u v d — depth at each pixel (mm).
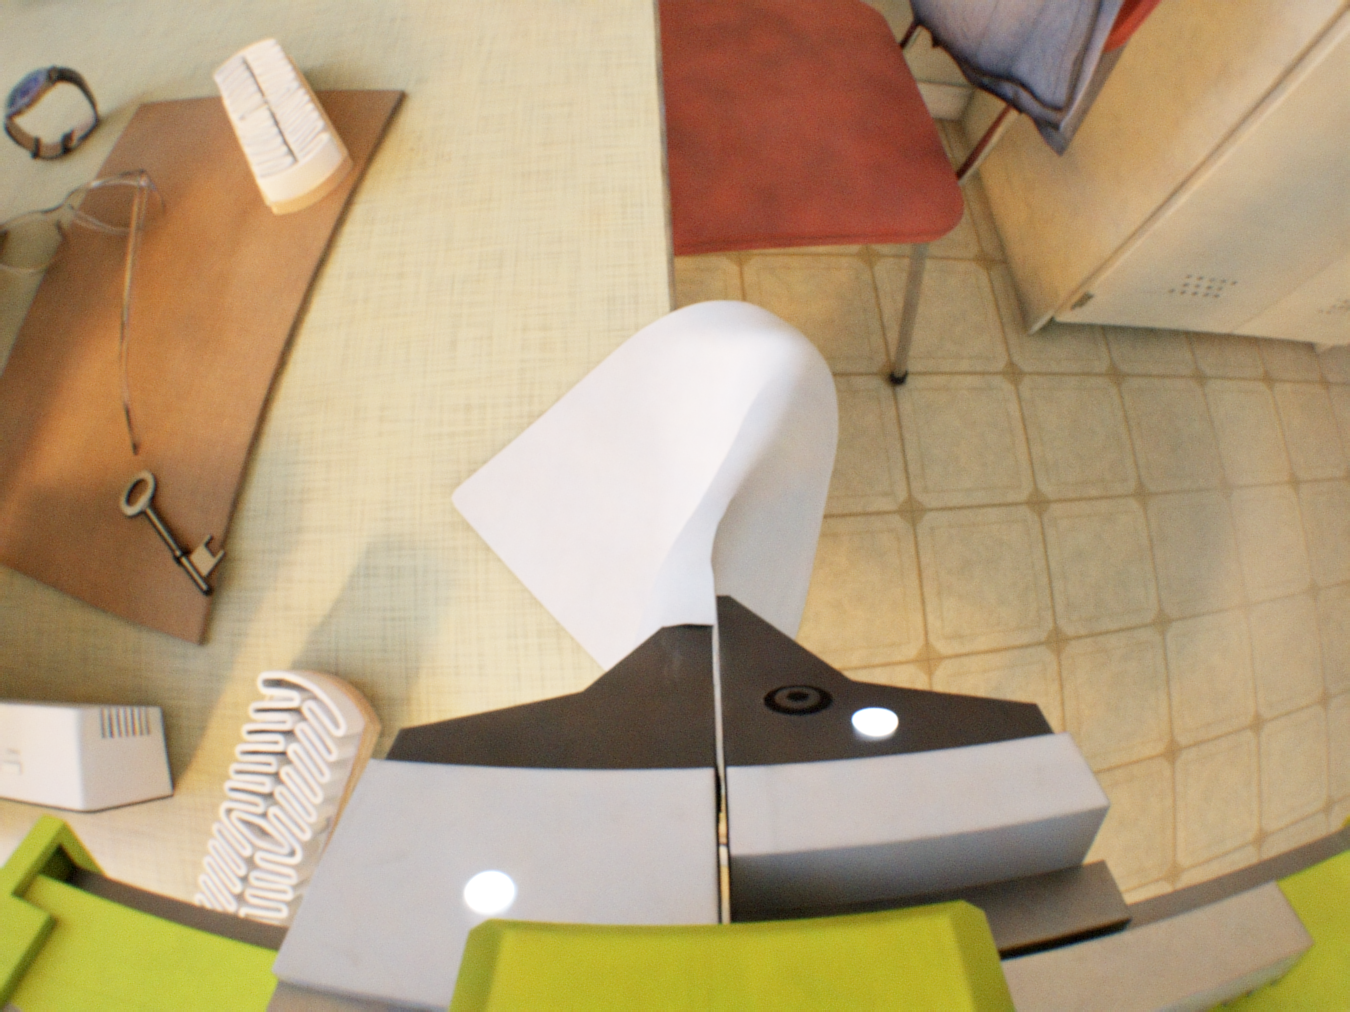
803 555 209
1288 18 440
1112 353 1142
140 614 239
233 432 262
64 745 175
